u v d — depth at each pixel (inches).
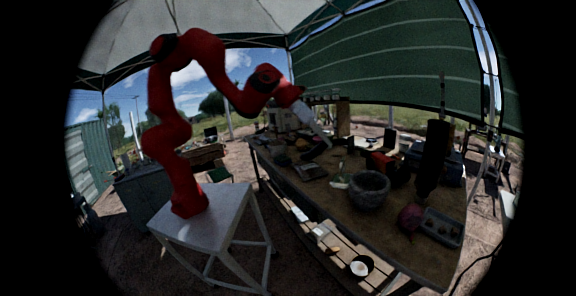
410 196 13.78
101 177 47.61
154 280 13.34
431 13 10.61
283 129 57.31
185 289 16.93
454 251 3.92
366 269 20.71
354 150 31.95
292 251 36.56
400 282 16.94
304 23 52.40
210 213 17.86
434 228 7.81
